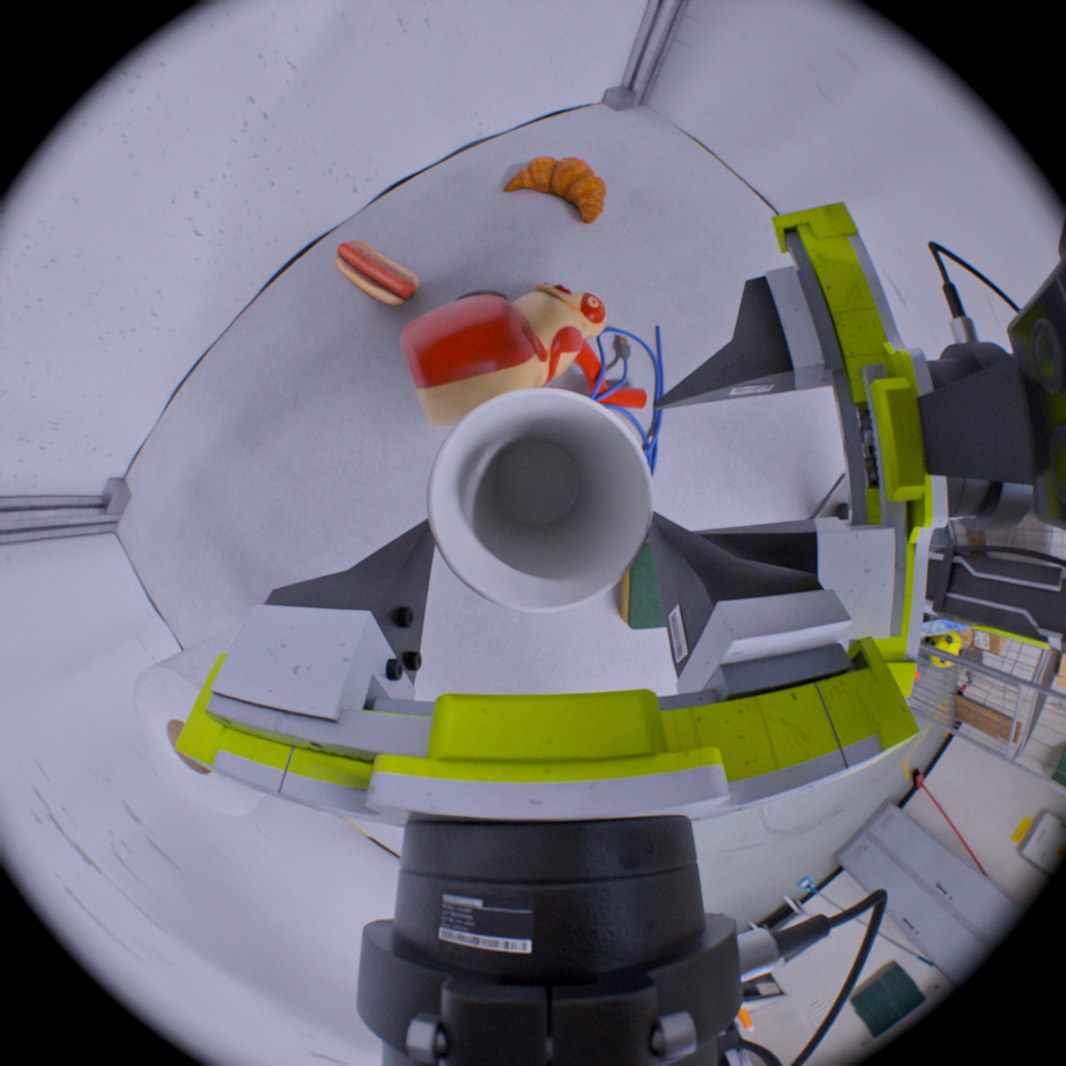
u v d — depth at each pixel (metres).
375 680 0.079
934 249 0.054
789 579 0.083
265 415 0.357
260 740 0.062
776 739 0.059
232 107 0.104
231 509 0.361
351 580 0.093
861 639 0.072
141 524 0.347
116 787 0.154
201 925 0.119
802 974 0.865
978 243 0.129
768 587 0.082
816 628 0.068
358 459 0.371
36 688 0.120
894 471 0.070
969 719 1.304
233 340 0.343
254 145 0.160
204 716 0.062
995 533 0.844
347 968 0.191
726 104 0.261
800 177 0.293
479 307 0.244
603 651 0.407
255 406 0.354
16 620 0.125
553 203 0.361
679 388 0.133
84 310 0.138
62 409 0.175
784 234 0.090
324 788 0.056
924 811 1.236
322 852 0.324
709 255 0.381
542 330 0.265
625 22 0.169
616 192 0.364
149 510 0.347
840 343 0.087
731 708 0.067
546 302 0.263
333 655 0.070
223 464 0.356
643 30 0.183
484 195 0.353
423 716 0.070
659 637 0.411
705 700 0.074
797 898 1.477
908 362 0.061
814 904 1.358
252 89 0.099
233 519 0.362
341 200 0.305
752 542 0.118
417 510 0.380
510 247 0.363
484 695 0.053
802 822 1.343
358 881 0.325
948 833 0.911
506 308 0.249
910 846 0.986
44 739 0.103
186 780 0.154
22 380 0.103
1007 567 0.147
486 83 0.240
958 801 1.021
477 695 0.053
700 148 0.363
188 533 0.357
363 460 0.371
